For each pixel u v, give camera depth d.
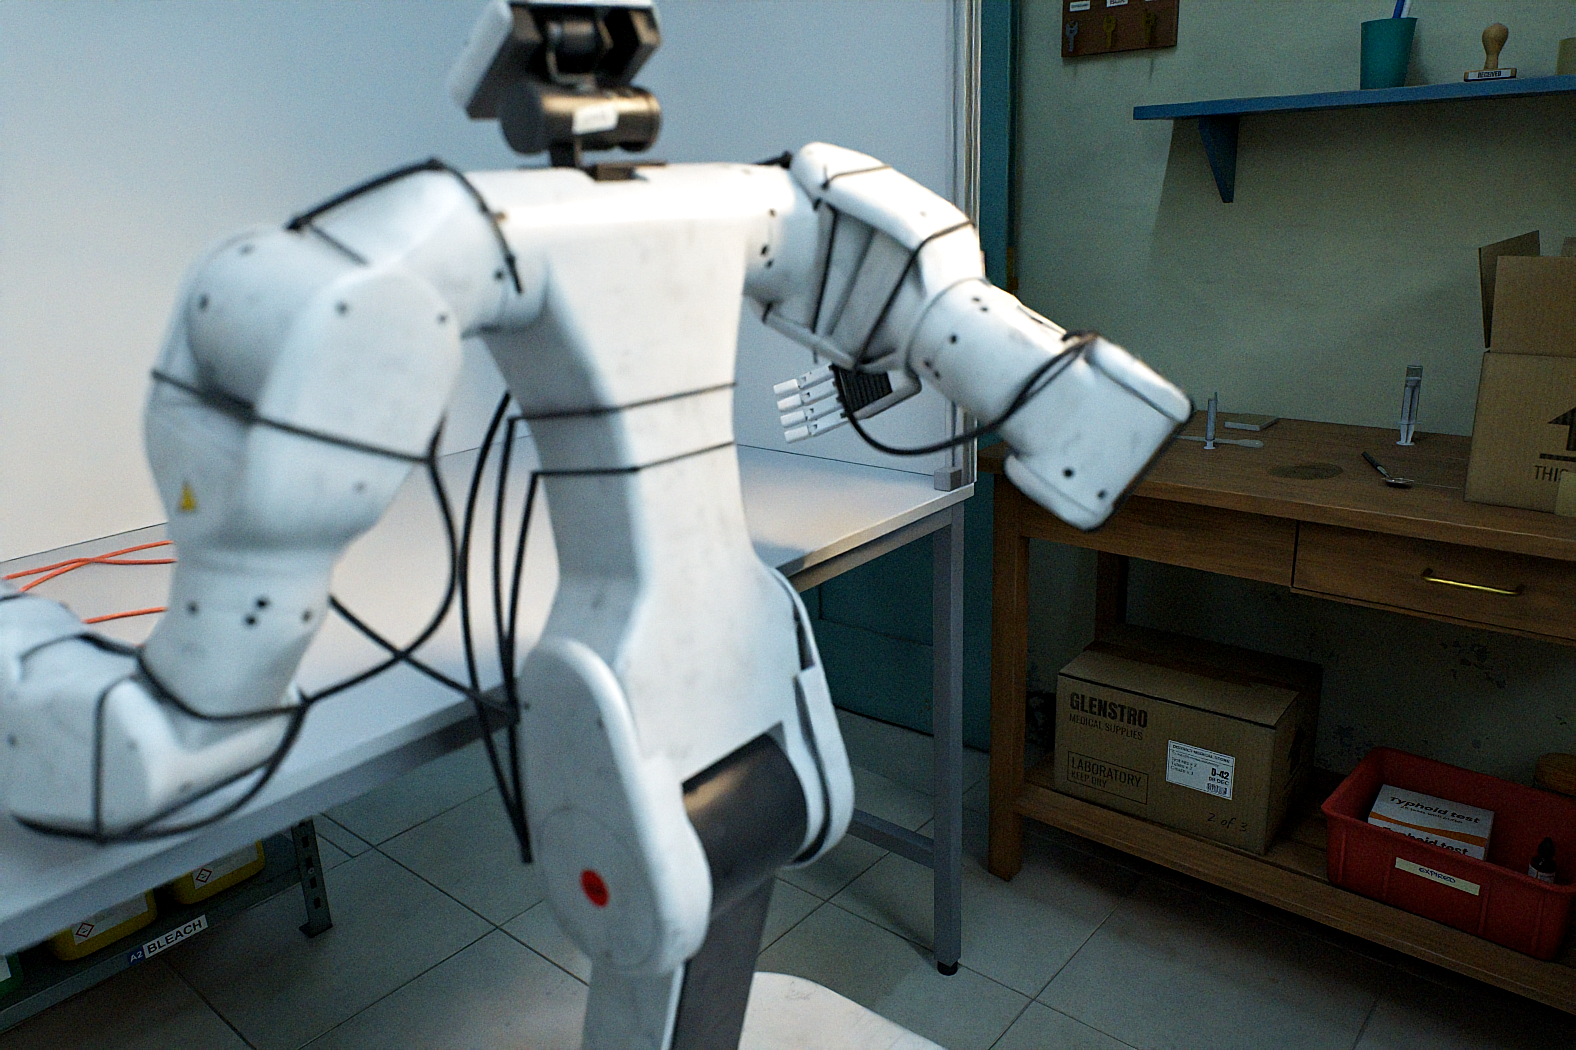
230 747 0.703
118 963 1.720
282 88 1.581
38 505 1.438
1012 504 1.823
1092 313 2.163
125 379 1.491
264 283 0.615
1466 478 1.456
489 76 0.754
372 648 1.098
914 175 1.517
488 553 1.367
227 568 0.633
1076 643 2.370
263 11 1.546
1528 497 1.414
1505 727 1.873
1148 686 1.875
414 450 0.654
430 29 1.733
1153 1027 1.672
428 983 1.834
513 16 0.724
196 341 0.648
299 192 1.623
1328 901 1.683
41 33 1.359
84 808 0.669
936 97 1.467
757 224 0.852
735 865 0.839
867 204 0.868
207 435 0.618
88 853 0.773
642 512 0.776
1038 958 1.827
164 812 0.713
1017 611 1.878
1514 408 1.401
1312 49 1.809
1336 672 2.032
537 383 0.775
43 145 1.379
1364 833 1.660
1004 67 2.042
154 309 1.503
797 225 0.881
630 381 0.761
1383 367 1.857
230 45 1.521
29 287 1.392
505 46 0.730
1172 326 2.069
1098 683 1.910
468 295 0.670
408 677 1.029
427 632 0.733
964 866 2.075
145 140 1.462
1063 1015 1.703
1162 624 2.231
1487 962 1.544
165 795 0.665
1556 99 1.623
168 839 0.809
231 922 2.010
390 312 0.613
